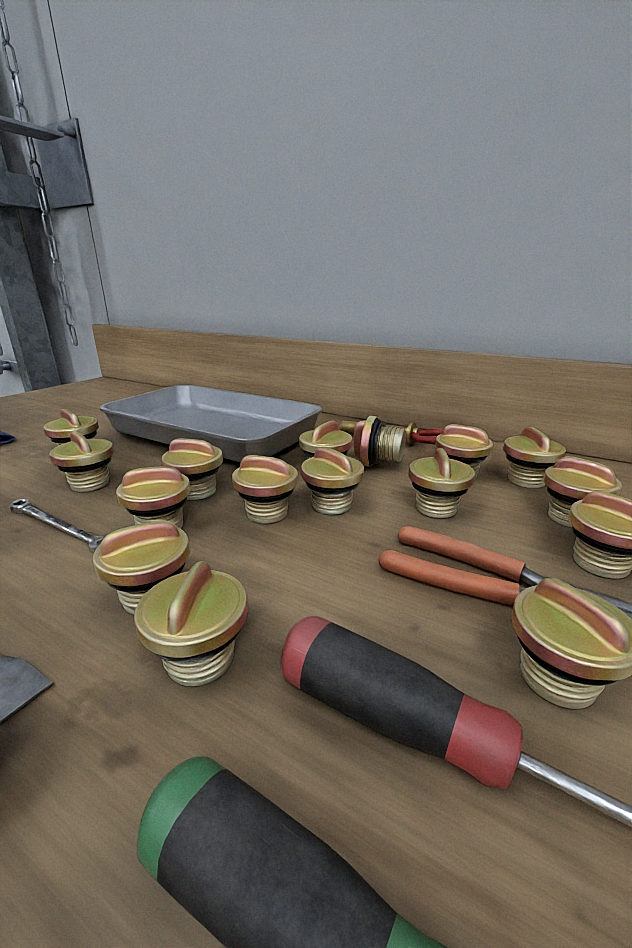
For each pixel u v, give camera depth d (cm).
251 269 64.1
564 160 42.0
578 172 41.8
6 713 19.2
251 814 13.2
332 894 11.6
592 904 13.5
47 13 66.0
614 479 31.9
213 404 59.9
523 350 49.7
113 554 23.8
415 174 48.9
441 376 52.3
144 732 18.6
